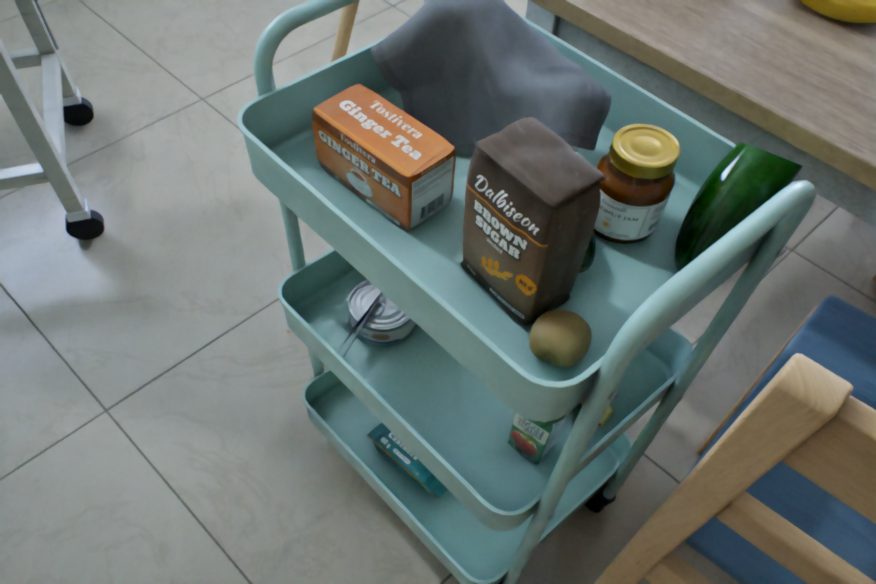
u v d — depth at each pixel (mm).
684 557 1171
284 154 760
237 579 1133
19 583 1121
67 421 1280
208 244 1521
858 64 732
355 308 943
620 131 644
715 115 787
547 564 1159
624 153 628
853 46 749
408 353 951
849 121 681
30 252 1496
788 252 1552
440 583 1139
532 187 524
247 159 1669
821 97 700
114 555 1149
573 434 628
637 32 753
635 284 673
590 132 690
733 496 514
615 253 694
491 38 677
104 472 1228
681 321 1439
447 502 1125
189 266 1486
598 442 811
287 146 766
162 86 1810
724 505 535
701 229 643
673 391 870
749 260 687
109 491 1209
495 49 679
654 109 730
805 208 598
